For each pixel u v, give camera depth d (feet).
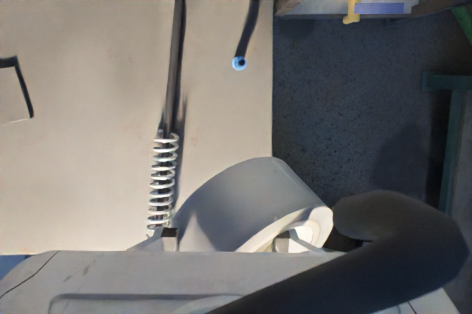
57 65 1.185
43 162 1.252
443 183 3.921
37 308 0.487
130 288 0.537
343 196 4.500
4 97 1.182
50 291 0.526
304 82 4.169
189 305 0.449
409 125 4.345
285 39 4.054
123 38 1.177
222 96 1.234
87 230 1.314
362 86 4.214
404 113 4.310
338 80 4.184
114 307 0.509
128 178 1.280
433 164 4.470
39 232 1.306
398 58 4.165
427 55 4.175
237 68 1.101
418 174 4.488
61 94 1.205
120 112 1.228
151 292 0.529
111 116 1.229
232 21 1.183
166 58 1.198
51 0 1.141
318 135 4.314
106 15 1.159
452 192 3.828
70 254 0.619
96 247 1.330
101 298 0.526
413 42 4.134
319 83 4.181
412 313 0.497
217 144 1.269
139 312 0.500
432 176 4.503
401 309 0.505
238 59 1.037
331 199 4.501
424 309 0.505
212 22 1.180
